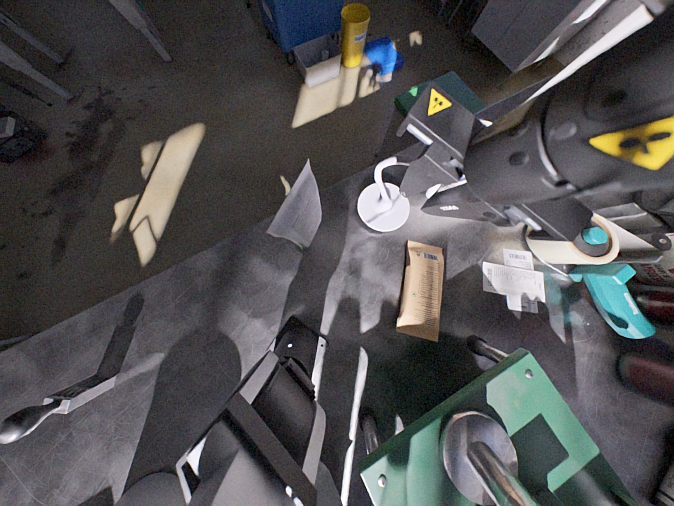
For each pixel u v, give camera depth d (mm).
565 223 101
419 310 258
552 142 60
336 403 254
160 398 256
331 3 1281
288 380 156
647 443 242
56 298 1121
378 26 1656
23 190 1290
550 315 279
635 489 232
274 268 297
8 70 1550
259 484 95
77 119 1430
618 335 273
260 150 1359
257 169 1322
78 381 261
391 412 251
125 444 244
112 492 233
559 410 189
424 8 1709
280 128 1404
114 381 260
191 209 1252
